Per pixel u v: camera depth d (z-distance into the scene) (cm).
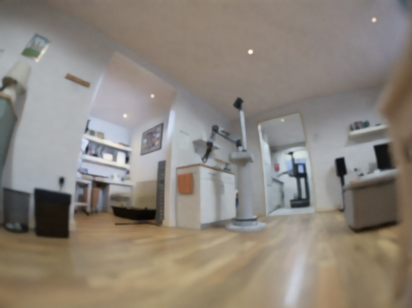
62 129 106.8
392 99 22.2
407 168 21.2
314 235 106.4
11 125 59.8
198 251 96.7
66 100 110.3
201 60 215.3
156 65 217.6
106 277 45.1
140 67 196.8
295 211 329.7
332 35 145.0
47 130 93.9
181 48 191.2
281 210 404.0
